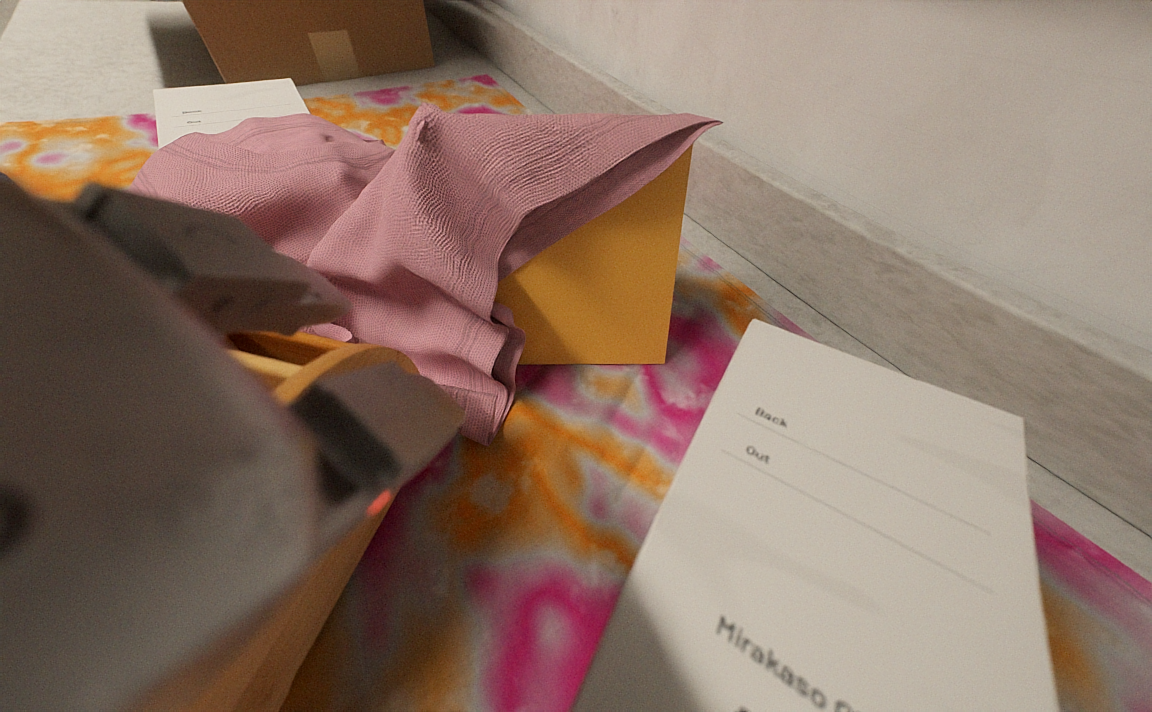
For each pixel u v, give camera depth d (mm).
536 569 222
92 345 58
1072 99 236
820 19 313
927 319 286
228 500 56
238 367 71
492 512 240
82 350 57
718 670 132
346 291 303
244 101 394
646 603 142
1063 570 233
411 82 663
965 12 256
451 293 244
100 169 468
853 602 145
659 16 431
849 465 175
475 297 240
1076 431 250
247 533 56
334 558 199
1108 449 244
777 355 211
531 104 621
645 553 152
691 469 172
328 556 195
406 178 242
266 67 612
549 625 207
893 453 179
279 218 305
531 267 279
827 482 170
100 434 51
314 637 200
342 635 205
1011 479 174
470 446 266
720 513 161
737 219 385
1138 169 227
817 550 154
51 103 560
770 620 141
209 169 307
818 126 334
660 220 268
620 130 238
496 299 287
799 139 349
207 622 50
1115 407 236
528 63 618
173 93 397
